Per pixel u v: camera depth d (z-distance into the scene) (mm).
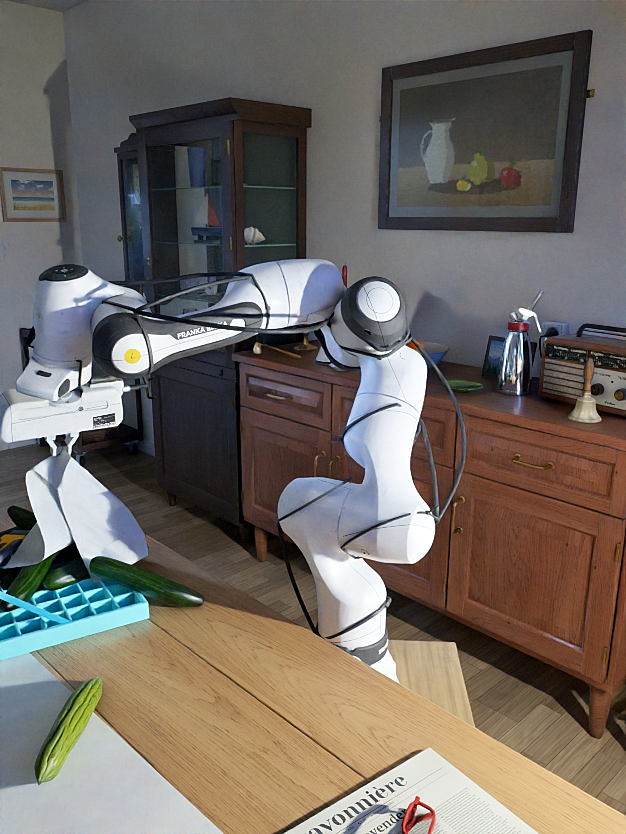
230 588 1274
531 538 1958
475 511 2086
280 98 3015
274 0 2939
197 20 3311
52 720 938
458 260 2526
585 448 1795
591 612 1865
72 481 1236
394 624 2543
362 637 1126
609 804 1765
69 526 1225
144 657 1073
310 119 2882
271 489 2761
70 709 902
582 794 821
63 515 1226
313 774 849
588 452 1791
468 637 2466
